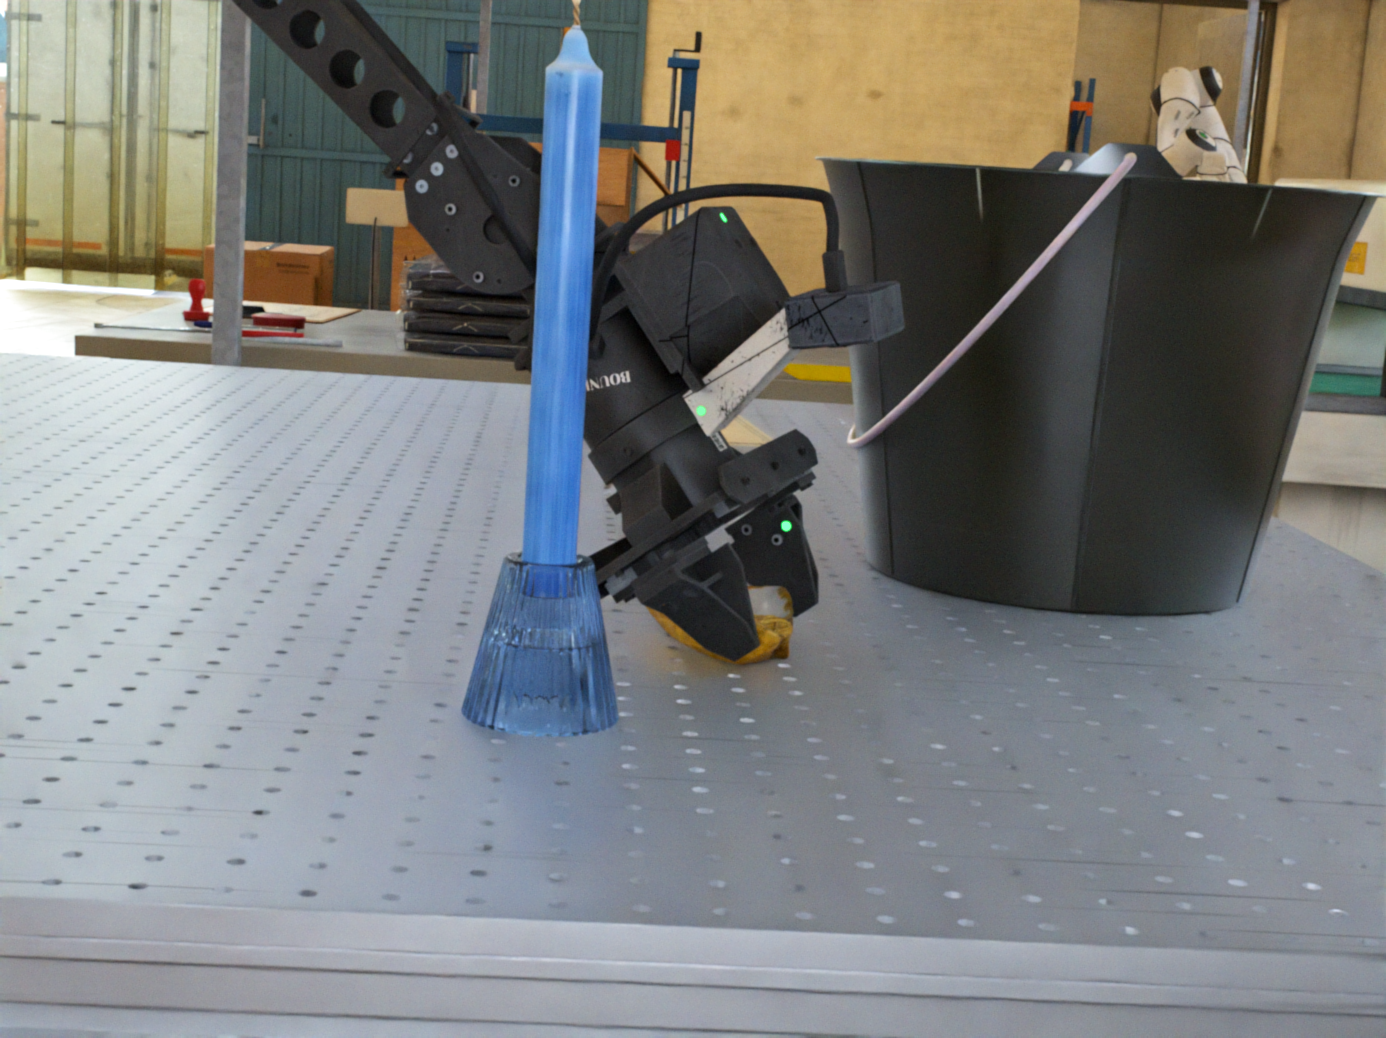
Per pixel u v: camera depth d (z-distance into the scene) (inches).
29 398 67.87
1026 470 43.86
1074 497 43.79
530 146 39.74
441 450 62.52
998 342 43.31
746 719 34.22
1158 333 42.61
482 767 30.46
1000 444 43.93
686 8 499.59
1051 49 504.05
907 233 44.12
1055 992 25.08
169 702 32.79
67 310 461.47
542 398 32.23
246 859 25.89
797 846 27.85
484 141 37.61
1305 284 43.78
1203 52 558.92
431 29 496.53
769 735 33.27
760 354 37.15
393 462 59.47
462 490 55.37
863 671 38.05
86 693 32.98
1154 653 41.25
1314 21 504.99
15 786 28.13
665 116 503.74
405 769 30.10
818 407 81.31
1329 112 508.81
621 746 32.06
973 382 43.86
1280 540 56.42
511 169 37.58
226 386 74.84
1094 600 44.49
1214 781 32.39
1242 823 30.29
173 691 33.45
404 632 38.72
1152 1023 25.64
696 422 37.99
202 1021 25.42
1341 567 52.79
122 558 43.56
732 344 37.55
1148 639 42.61
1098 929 25.49
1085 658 40.49
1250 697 38.11
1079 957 24.98
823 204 36.27
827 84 503.71
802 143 505.90
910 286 44.40
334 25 38.51
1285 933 25.81
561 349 32.05
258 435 63.02
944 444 44.71
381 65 38.43
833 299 36.06
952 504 44.96
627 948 24.64
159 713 32.13
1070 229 41.04
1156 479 43.71
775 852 27.54
